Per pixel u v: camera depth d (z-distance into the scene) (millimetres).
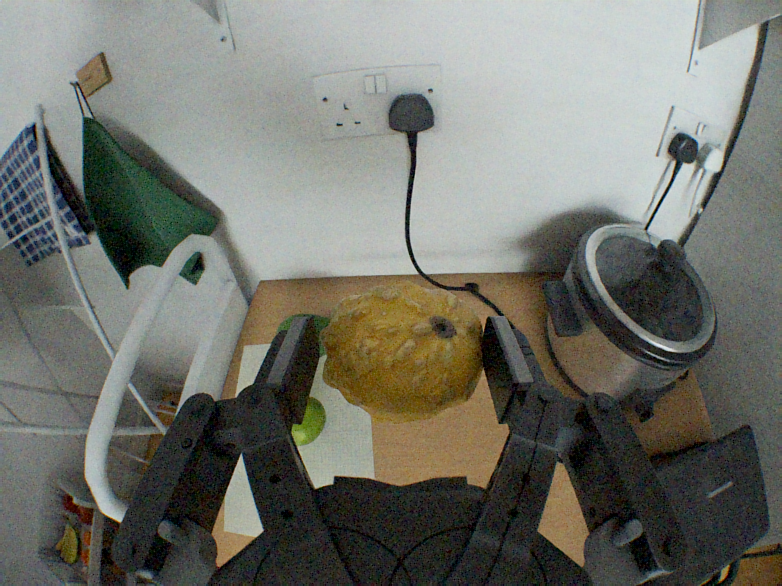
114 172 321
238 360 450
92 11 134
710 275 351
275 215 445
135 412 990
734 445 193
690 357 223
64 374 639
